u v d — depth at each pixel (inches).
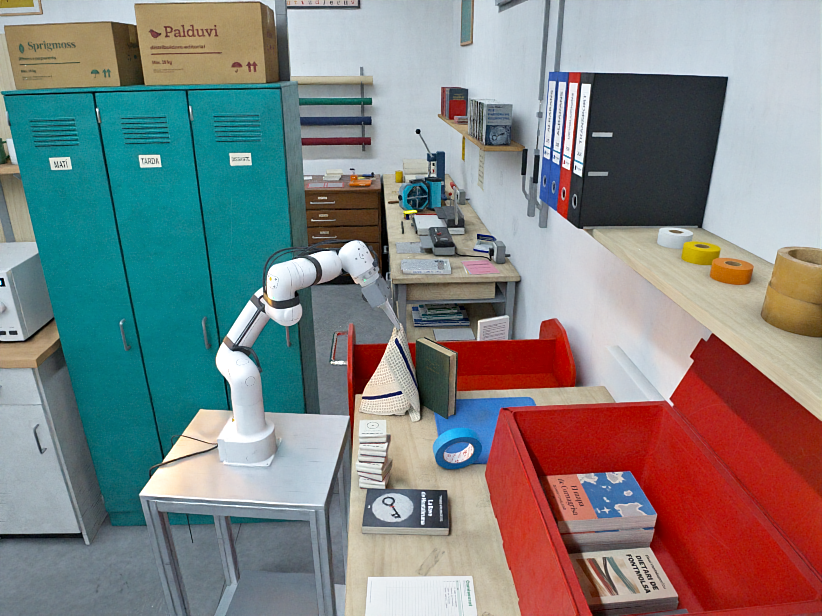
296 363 86.54
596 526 45.53
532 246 105.79
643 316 61.67
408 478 56.16
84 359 84.05
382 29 200.83
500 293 120.87
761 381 41.20
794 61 37.52
